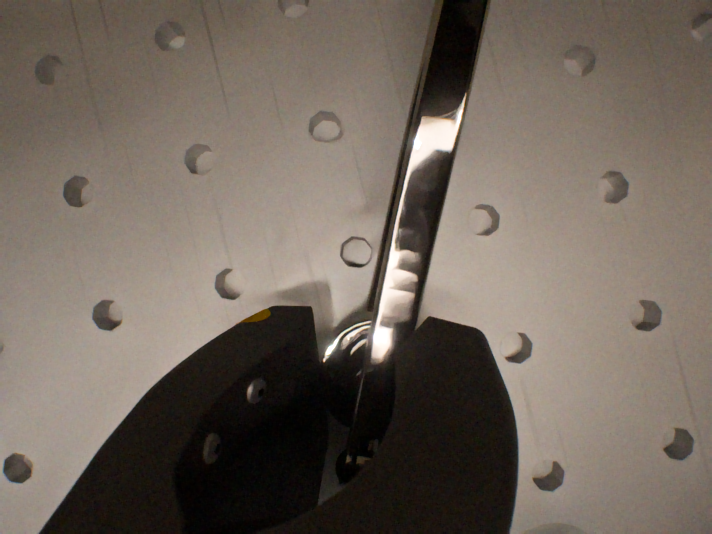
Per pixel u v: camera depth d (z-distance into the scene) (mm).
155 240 190
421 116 128
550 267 185
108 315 202
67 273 191
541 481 193
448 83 126
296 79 188
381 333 139
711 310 183
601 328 184
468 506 75
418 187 132
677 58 184
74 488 82
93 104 191
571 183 185
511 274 185
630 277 184
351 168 188
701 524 182
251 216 189
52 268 191
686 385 183
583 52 189
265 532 73
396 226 135
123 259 190
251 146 189
